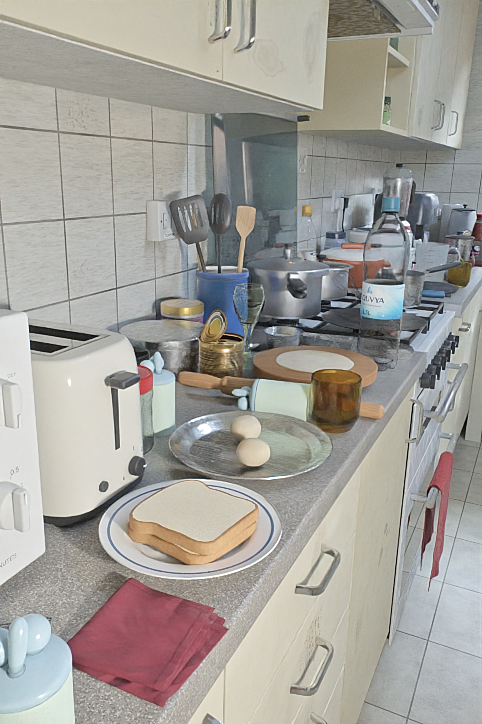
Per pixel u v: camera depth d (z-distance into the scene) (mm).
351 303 1875
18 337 548
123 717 461
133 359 746
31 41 690
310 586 791
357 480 1037
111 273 1306
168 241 1487
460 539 2342
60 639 410
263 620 696
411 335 1516
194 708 506
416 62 2186
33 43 701
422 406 1404
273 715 785
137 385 758
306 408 976
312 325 1754
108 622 545
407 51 2171
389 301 1225
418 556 1977
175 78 935
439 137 2749
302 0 1191
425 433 1701
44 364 650
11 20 602
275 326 1455
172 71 873
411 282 1773
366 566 1222
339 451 903
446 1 2431
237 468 841
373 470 1149
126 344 738
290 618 793
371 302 1236
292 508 747
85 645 520
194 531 627
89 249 1232
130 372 707
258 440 843
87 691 482
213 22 913
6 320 533
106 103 1217
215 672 536
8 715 364
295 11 1169
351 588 1119
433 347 1641
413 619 1917
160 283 1482
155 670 497
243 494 738
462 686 1676
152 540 644
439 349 1699
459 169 3462
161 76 918
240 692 661
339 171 2594
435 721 1568
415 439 1431
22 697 365
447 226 3398
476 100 3344
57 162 1120
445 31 2505
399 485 1460
